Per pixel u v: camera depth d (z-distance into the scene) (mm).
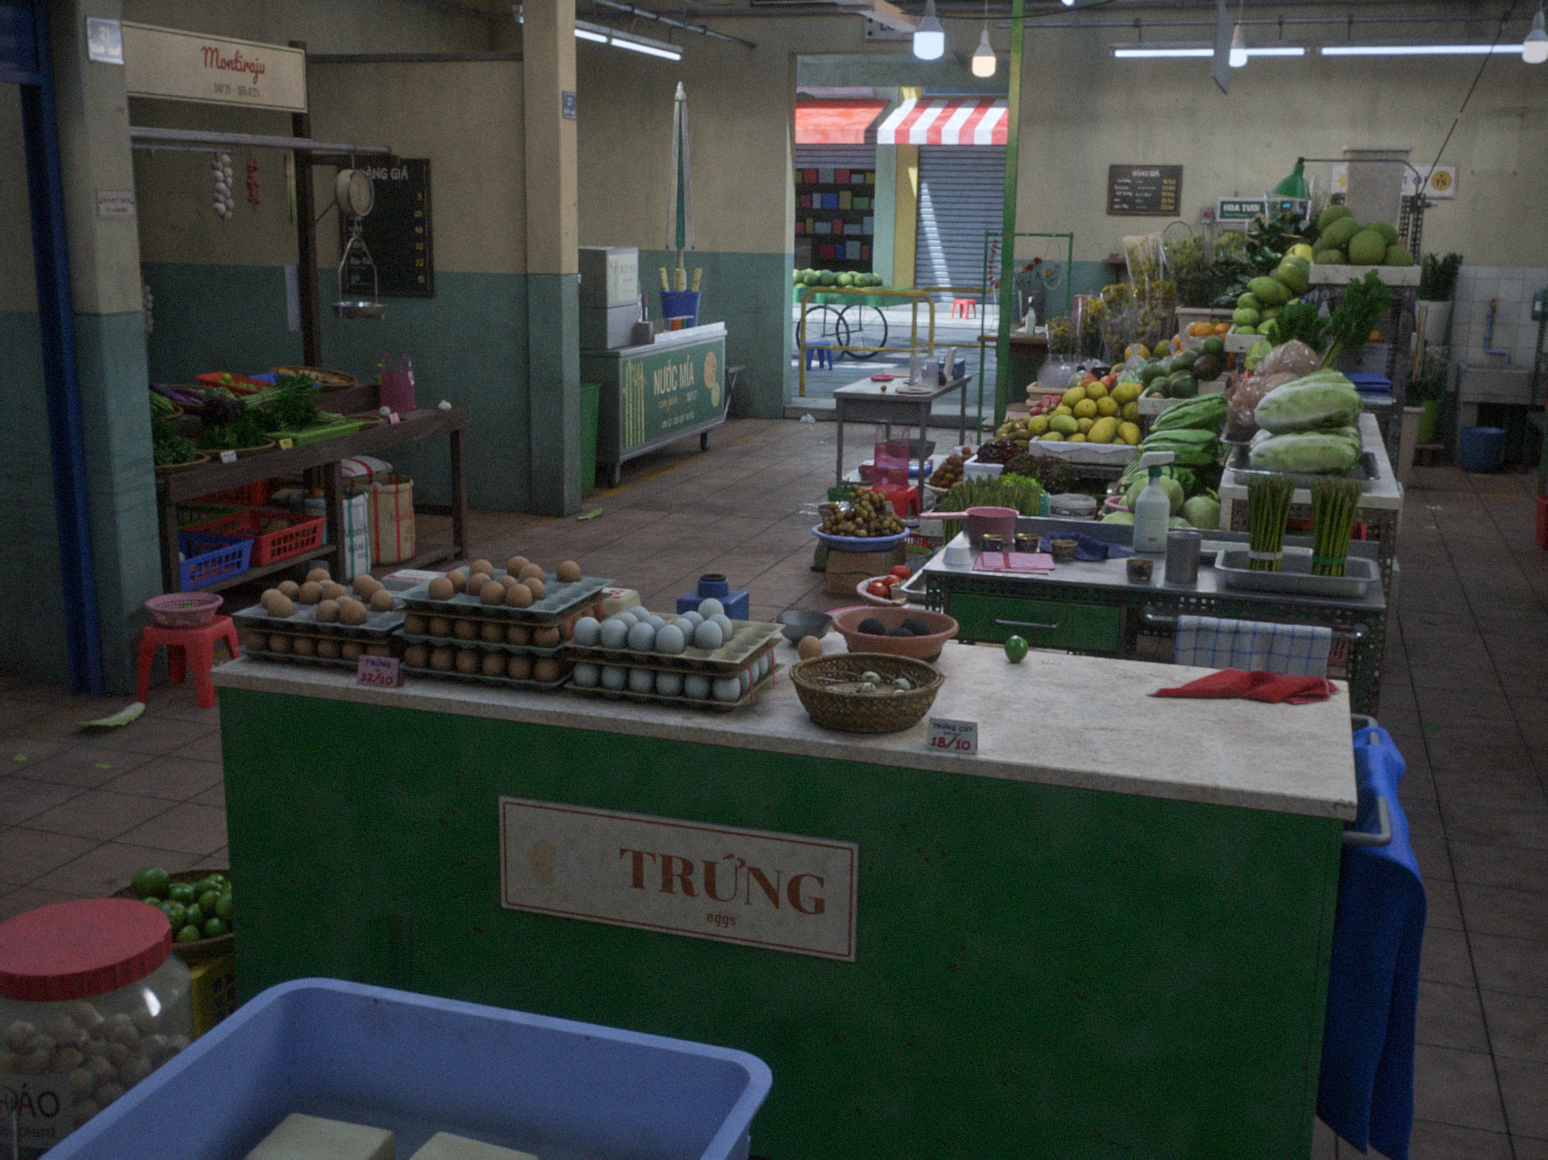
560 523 8428
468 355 8611
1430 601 7027
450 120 8362
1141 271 8807
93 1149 1096
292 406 6360
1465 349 11045
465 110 8326
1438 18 9735
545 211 8255
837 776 2539
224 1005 3158
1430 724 5333
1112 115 11424
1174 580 3812
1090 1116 2530
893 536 6829
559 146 8161
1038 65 11504
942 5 11616
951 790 2487
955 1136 2609
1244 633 3659
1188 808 2381
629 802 2661
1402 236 7392
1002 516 4158
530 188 8254
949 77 13870
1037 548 4112
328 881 2878
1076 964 2485
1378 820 2395
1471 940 3764
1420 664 6049
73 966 1220
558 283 8316
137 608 5413
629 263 9413
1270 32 11006
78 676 5438
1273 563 3785
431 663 2804
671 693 2674
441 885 2807
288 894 2911
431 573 3307
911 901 2546
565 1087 1250
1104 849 2433
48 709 5281
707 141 12344
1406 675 5904
